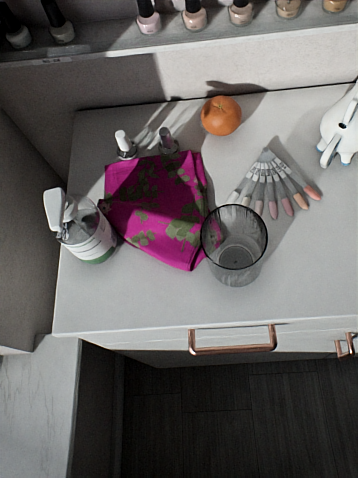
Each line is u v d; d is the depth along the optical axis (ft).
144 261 2.050
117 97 2.468
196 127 2.387
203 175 2.223
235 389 4.185
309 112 2.355
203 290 1.956
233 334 2.334
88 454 3.336
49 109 2.539
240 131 2.344
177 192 2.183
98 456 3.547
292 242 2.019
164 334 2.219
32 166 2.821
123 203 2.042
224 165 2.253
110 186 2.254
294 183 2.162
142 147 2.361
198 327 1.914
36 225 2.797
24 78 2.296
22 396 2.475
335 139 2.017
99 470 3.554
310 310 1.867
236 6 1.770
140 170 2.275
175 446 4.019
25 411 2.438
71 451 2.350
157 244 2.034
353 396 4.059
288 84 2.435
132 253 2.076
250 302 1.910
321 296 1.890
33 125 2.673
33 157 2.849
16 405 2.457
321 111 2.350
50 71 2.257
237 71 2.319
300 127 2.316
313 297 1.892
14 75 2.273
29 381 2.508
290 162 2.221
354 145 2.045
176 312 1.923
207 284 1.967
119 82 2.355
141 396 4.243
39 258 2.794
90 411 3.441
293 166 2.208
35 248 2.751
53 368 2.527
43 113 2.571
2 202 2.404
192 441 4.023
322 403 4.056
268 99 2.426
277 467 3.875
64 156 3.013
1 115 2.488
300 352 3.382
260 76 2.364
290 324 2.119
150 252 2.024
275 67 2.306
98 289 2.010
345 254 1.967
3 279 2.337
